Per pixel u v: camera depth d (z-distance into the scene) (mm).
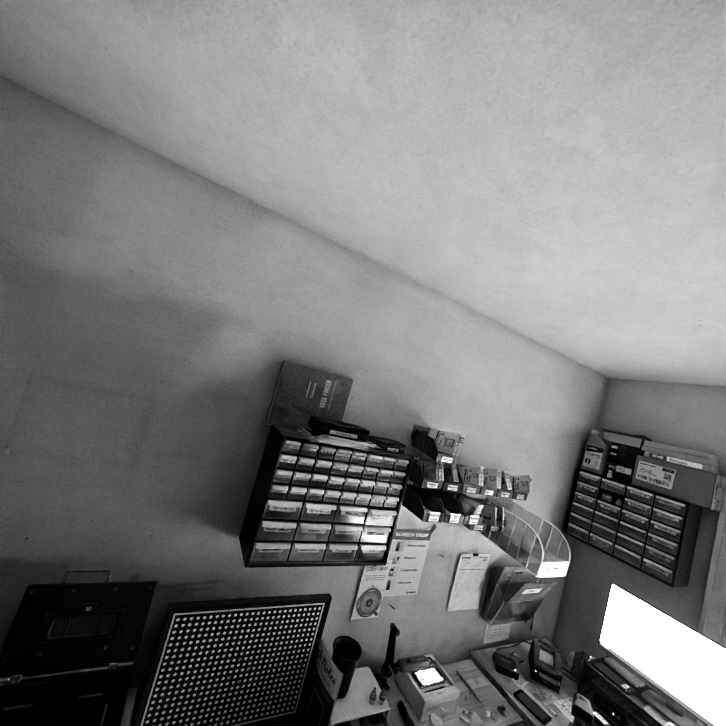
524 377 1711
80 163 850
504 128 562
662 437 1783
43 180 819
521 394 1708
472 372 1537
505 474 1472
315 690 1042
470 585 1610
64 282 849
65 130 833
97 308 884
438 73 500
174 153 902
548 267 968
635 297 1005
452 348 1471
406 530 1409
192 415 1005
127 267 908
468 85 506
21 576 845
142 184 913
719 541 1495
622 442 1824
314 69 548
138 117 792
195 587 1038
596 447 1910
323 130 675
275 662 1019
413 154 674
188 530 1019
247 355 1069
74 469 881
